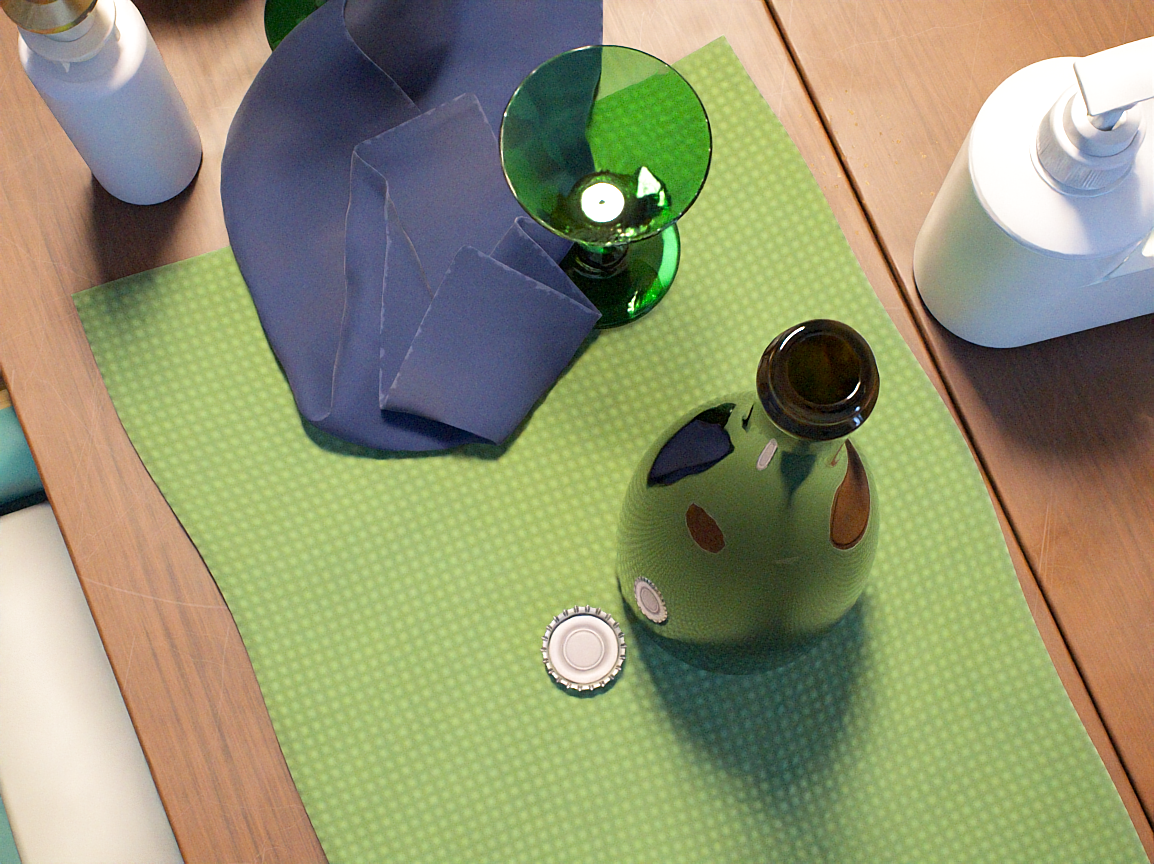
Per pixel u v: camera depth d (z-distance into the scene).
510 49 0.879
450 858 0.813
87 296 0.858
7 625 1.036
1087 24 0.885
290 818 0.818
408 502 0.840
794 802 0.817
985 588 0.833
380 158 0.860
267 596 0.832
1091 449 0.848
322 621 0.831
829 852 0.814
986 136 0.726
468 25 0.874
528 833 0.815
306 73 0.835
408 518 0.839
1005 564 0.835
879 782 0.819
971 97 0.879
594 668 0.827
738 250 0.863
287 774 0.822
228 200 0.858
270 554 0.834
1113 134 0.685
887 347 0.853
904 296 0.864
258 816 0.819
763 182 0.868
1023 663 0.825
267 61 0.848
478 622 0.832
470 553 0.837
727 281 0.860
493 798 0.818
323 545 0.836
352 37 0.828
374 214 0.847
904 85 0.880
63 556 1.043
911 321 0.859
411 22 0.837
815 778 0.819
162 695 0.828
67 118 0.772
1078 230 0.717
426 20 0.844
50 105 0.767
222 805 0.819
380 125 0.858
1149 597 0.836
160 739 0.825
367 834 0.814
